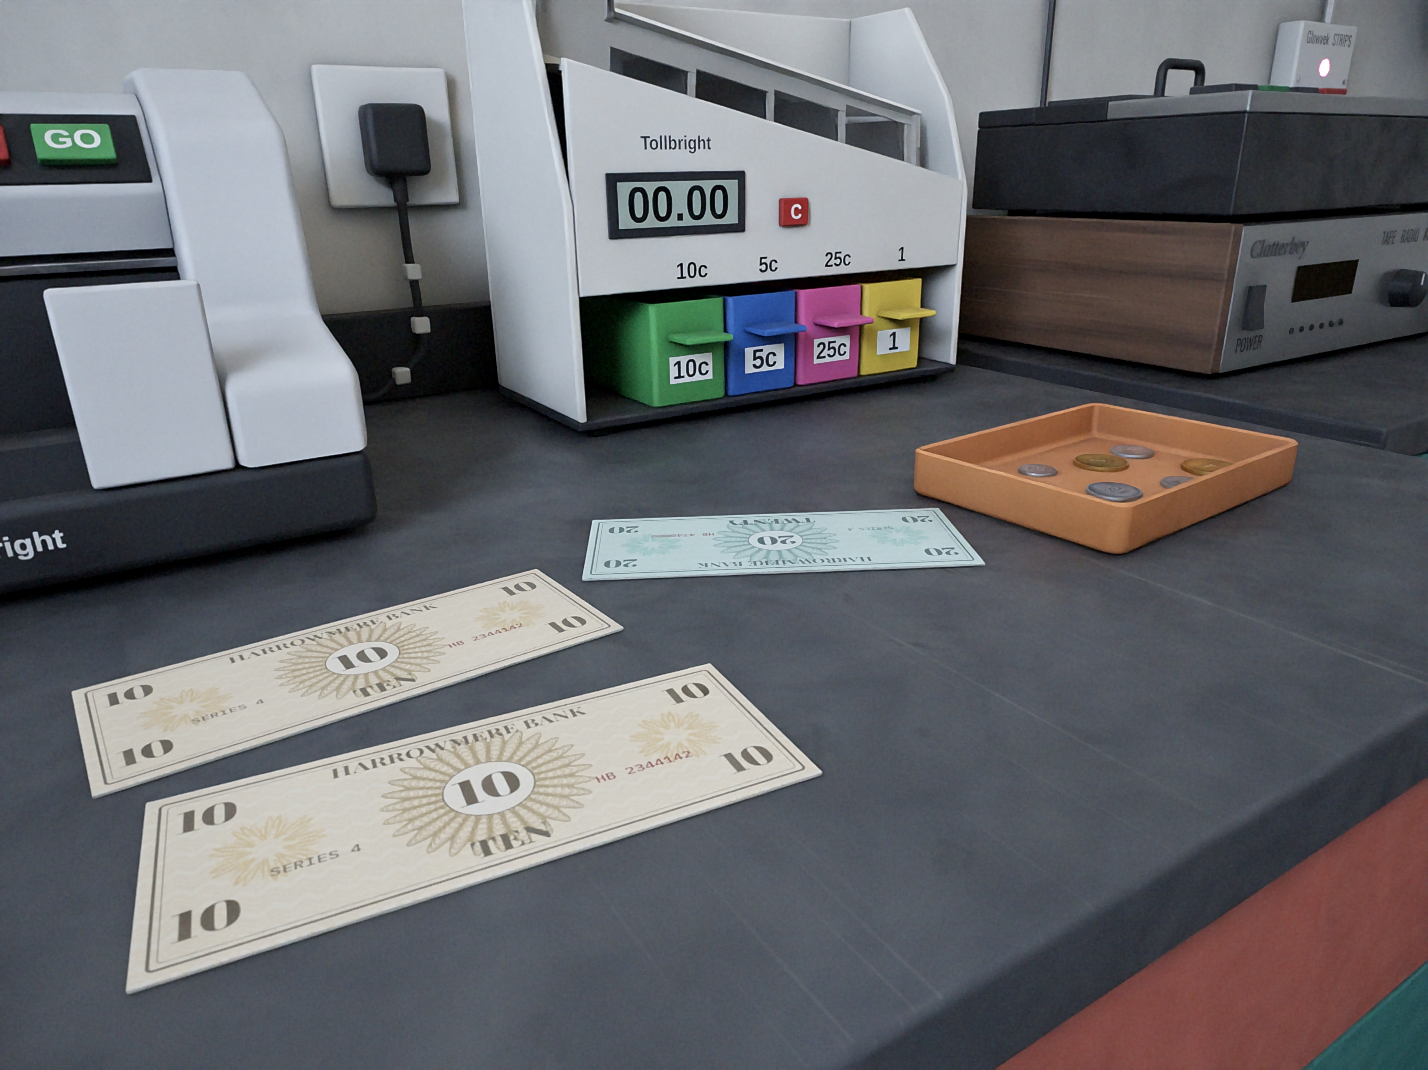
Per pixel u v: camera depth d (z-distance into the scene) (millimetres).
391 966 189
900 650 309
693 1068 166
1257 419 620
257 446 376
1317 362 740
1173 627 321
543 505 452
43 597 361
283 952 193
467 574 375
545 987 183
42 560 349
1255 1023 329
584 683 293
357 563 388
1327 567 366
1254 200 666
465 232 687
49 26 534
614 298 595
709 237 561
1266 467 436
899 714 273
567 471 503
